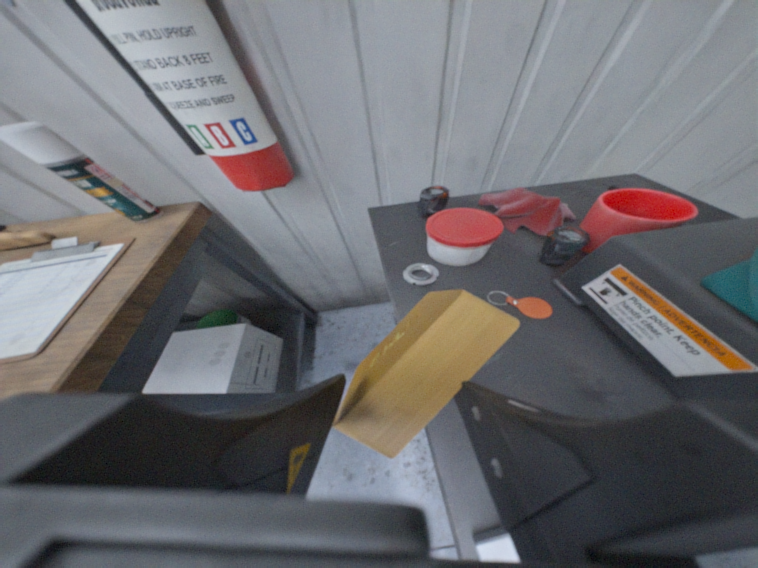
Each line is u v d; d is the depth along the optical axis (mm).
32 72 328
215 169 489
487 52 375
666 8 356
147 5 224
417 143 497
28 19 291
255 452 53
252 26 319
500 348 270
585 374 244
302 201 595
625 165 566
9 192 475
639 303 221
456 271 361
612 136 552
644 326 222
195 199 548
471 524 177
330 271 925
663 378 217
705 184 449
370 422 109
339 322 1244
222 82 291
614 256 234
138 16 228
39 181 470
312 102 405
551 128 507
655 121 492
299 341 959
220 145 346
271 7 304
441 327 110
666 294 199
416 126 465
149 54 253
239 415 55
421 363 109
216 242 590
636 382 235
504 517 72
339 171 532
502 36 360
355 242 778
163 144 433
